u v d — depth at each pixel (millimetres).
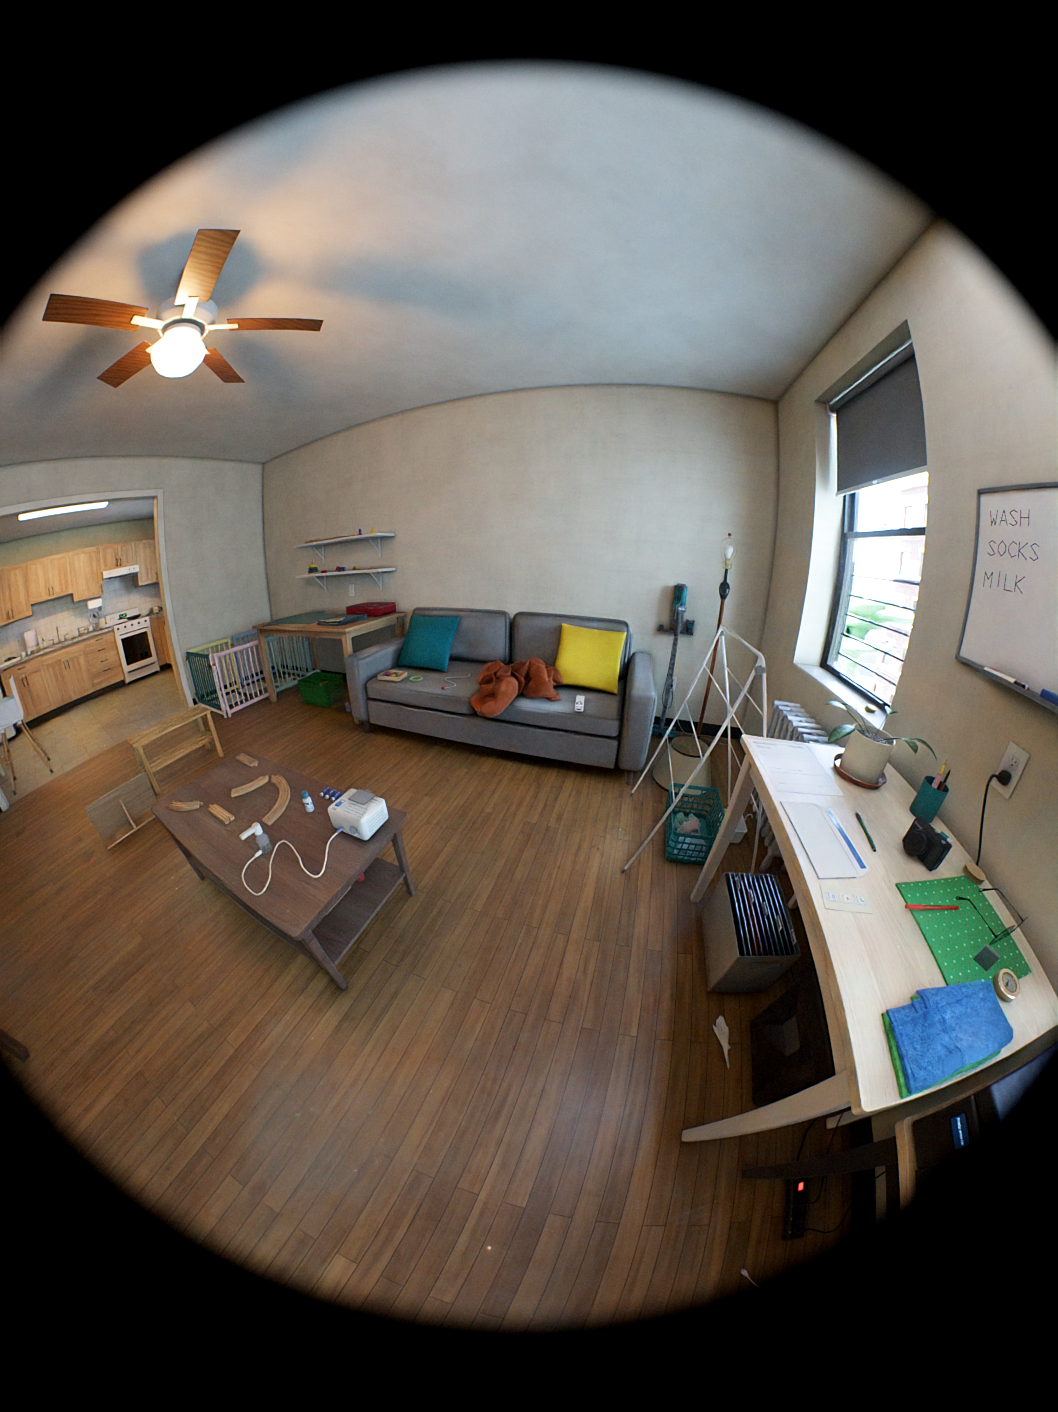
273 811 1014
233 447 2191
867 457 905
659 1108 501
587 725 1854
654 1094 543
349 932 903
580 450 2100
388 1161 351
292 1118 388
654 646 2453
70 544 2197
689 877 1316
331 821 984
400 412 2310
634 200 378
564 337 1329
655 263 674
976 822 378
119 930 672
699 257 579
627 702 1764
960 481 393
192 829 862
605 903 1226
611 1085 588
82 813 1122
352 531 2841
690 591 2237
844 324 603
